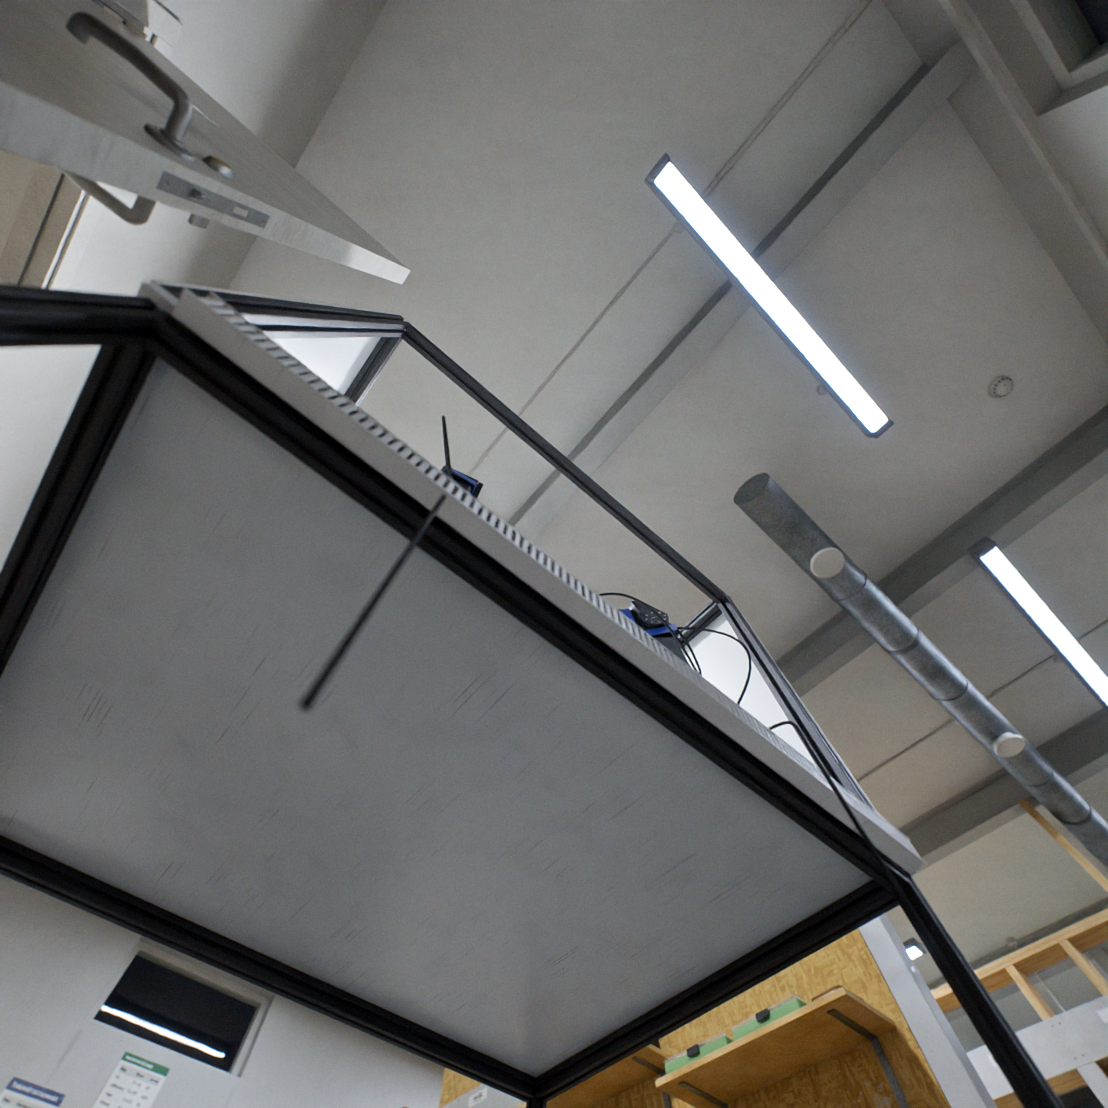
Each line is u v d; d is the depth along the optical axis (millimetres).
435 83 2148
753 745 700
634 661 649
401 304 2486
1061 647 2831
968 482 2783
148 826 823
